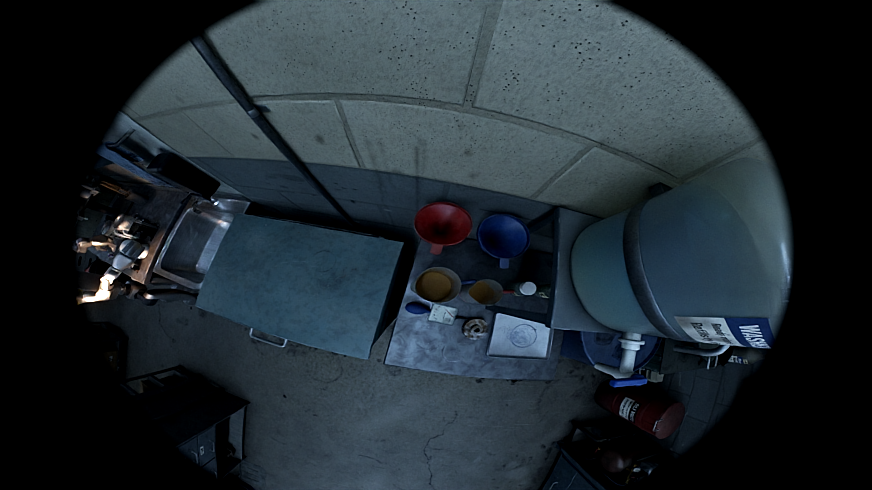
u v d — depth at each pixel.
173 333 1.194
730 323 0.108
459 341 0.660
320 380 1.254
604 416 1.253
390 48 0.154
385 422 1.186
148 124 0.247
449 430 1.194
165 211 0.694
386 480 0.982
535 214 0.505
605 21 0.079
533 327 0.689
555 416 1.258
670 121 0.154
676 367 0.653
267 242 0.655
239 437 0.924
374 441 1.119
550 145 0.266
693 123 0.140
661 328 0.193
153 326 1.173
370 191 0.541
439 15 0.111
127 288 0.624
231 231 0.656
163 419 0.532
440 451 1.122
